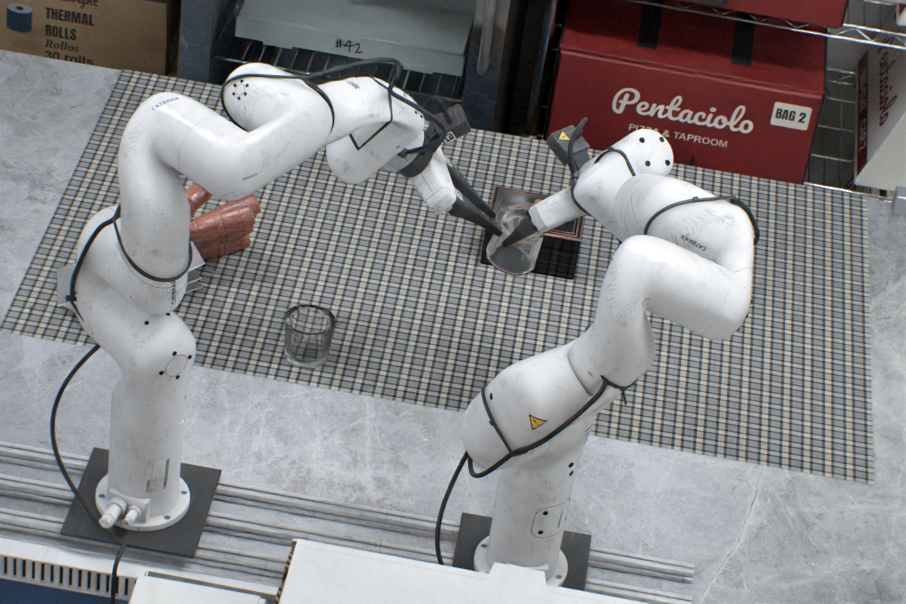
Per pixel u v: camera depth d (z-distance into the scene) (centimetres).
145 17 482.2
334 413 345.3
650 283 278.4
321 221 383.4
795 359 368.7
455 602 167.8
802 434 354.0
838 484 345.8
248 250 374.7
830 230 398.7
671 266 278.9
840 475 347.3
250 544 321.1
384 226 384.4
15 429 334.3
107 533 313.4
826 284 385.9
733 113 447.2
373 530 326.2
